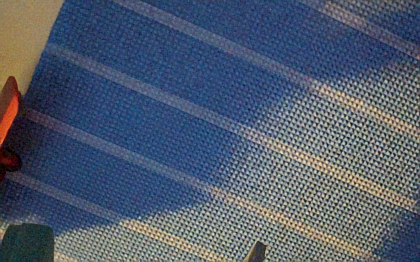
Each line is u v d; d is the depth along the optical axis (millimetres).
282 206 284
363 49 258
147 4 253
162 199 284
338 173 278
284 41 258
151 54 260
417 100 265
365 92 264
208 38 258
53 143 275
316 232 288
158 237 291
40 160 278
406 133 270
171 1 253
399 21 254
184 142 274
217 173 279
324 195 281
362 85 263
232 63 261
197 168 278
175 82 265
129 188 282
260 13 254
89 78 264
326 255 292
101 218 288
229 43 259
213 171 279
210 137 273
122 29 257
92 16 255
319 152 274
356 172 277
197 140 274
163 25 256
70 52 261
